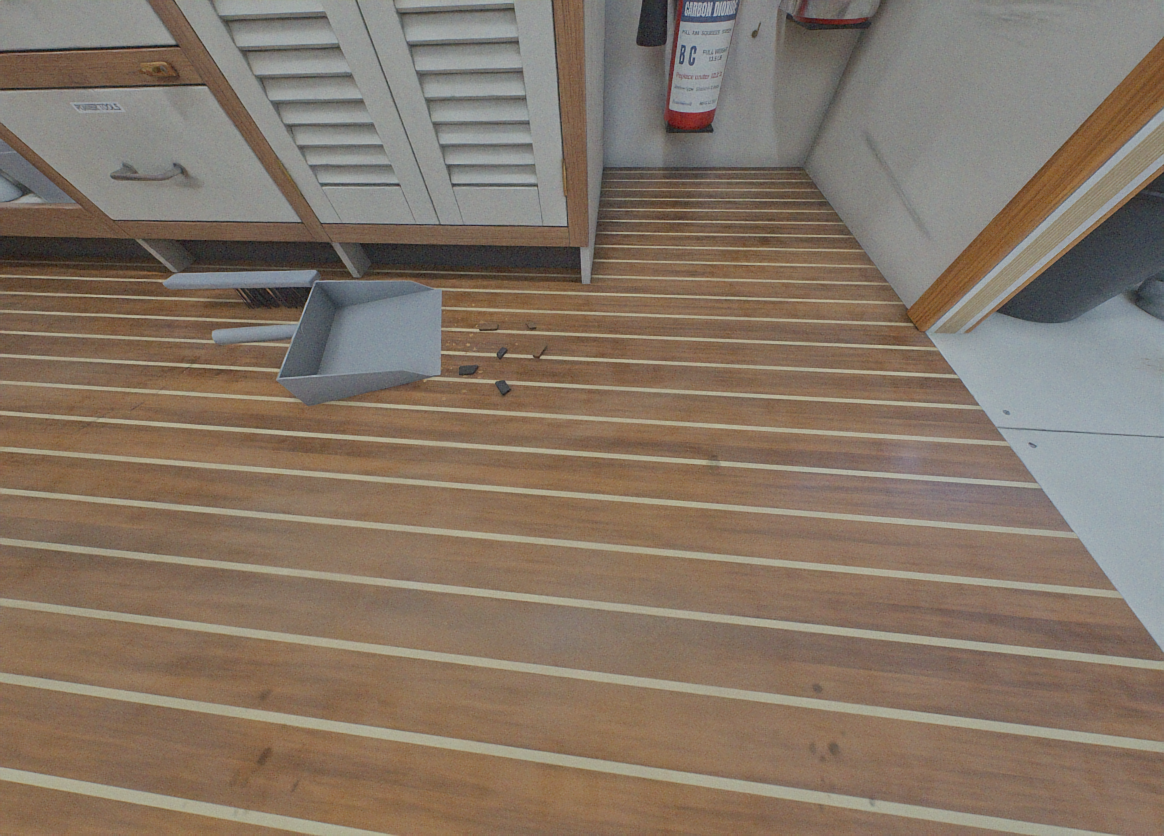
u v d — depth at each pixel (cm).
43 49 44.1
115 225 64.3
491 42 40.3
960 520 38.6
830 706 29.9
